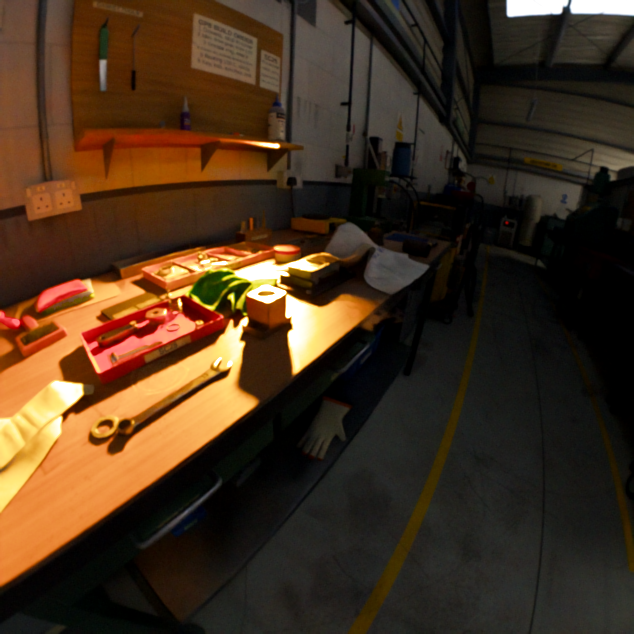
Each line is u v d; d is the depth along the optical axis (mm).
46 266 558
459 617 526
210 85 739
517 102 5157
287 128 1128
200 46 641
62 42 362
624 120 3593
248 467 836
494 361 1857
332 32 1087
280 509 750
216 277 564
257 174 1093
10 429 184
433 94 2452
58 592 141
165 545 592
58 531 137
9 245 460
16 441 181
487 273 4053
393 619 554
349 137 1433
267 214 1225
